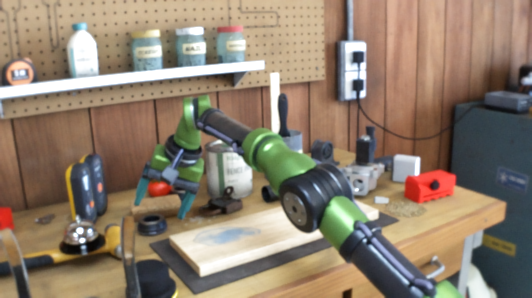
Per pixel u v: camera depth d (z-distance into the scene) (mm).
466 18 1727
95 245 779
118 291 709
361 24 1460
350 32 1420
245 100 1304
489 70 1874
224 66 1116
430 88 1696
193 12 1144
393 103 1609
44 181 1069
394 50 1559
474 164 1724
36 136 1039
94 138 1112
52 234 921
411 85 1638
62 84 934
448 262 1001
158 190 1092
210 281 728
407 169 1141
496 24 1840
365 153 1059
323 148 1292
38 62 983
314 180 567
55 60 1001
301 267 769
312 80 1375
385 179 1183
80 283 733
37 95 997
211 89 1215
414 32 1592
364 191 1049
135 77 1011
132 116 1150
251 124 1331
